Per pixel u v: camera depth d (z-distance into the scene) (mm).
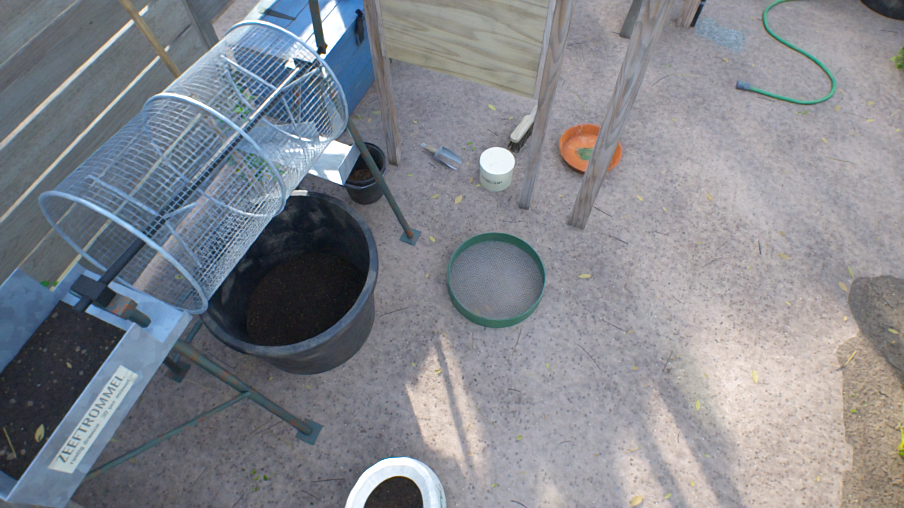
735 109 2570
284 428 1816
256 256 1960
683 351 1956
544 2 1446
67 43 1485
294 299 2004
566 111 2556
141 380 1084
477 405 1858
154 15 1729
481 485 1728
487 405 1858
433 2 1588
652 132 2492
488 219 2246
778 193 2317
